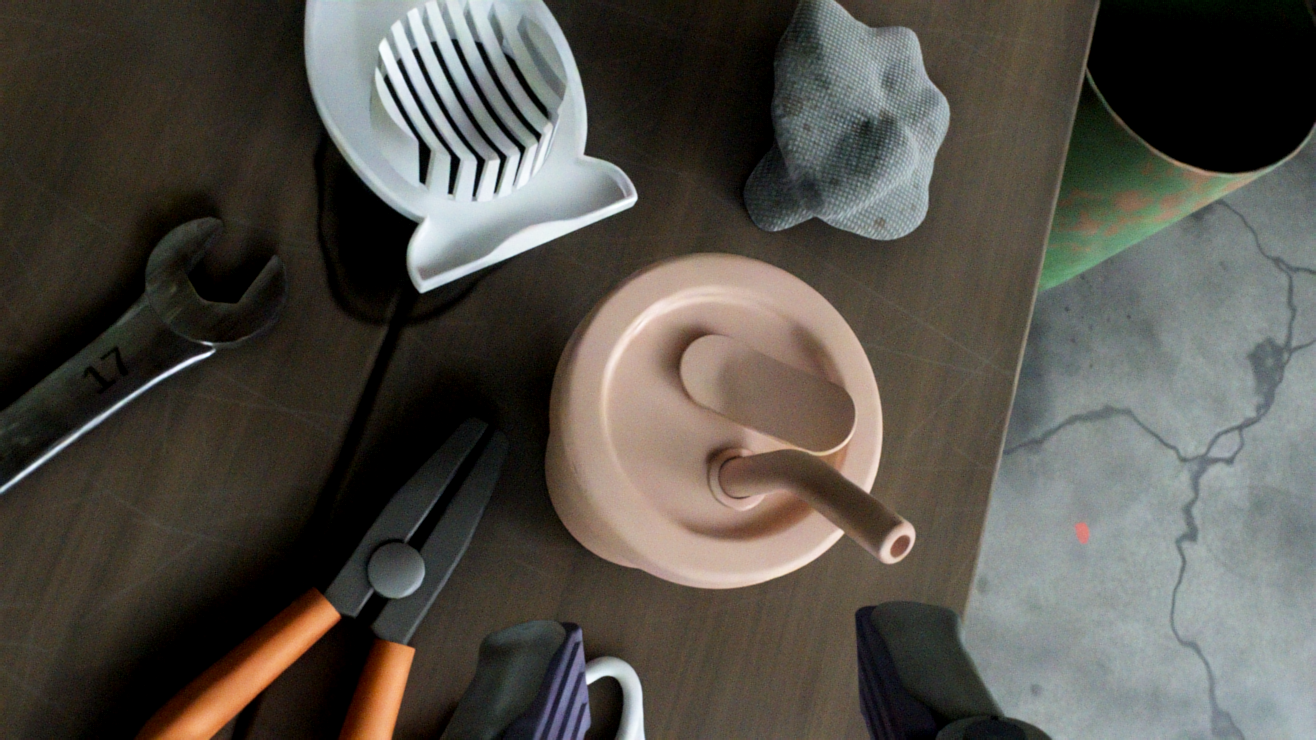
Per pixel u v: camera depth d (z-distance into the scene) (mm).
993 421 405
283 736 328
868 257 406
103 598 324
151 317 337
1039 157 433
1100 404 1416
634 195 381
